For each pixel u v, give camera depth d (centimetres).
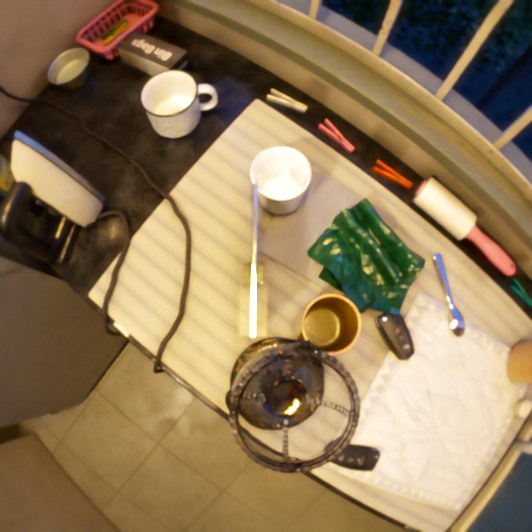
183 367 55.3
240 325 56.5
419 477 52.2
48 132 63.2
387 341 56.1
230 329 56.4
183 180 60.3
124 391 136.4
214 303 57.0
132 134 63.0
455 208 56.2
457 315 56.3
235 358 55.7
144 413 135.2
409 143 57.9
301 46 55.2
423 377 55.3
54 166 45.1
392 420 54.1
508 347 56.2
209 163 60.9
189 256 57.7
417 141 54.6
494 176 52.0
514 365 52.4
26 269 53.8
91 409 134.7
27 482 99.3
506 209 51.1
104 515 126.0
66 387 103.9
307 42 55.4
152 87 57.9
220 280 57.6
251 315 43.6
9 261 48.4
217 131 63.2
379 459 52.9
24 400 79.9
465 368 55.5
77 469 129.7
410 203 61.6
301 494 130.3
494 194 51.5
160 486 129.9
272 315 56.9
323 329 55.4
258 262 58.2
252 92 64.7
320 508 129.2
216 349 55.9
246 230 59.0
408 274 56.0
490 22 31.7
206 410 135.9
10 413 75.3
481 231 61.0
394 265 56.8
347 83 54.3
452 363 55.7
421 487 51.9
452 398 54.6
